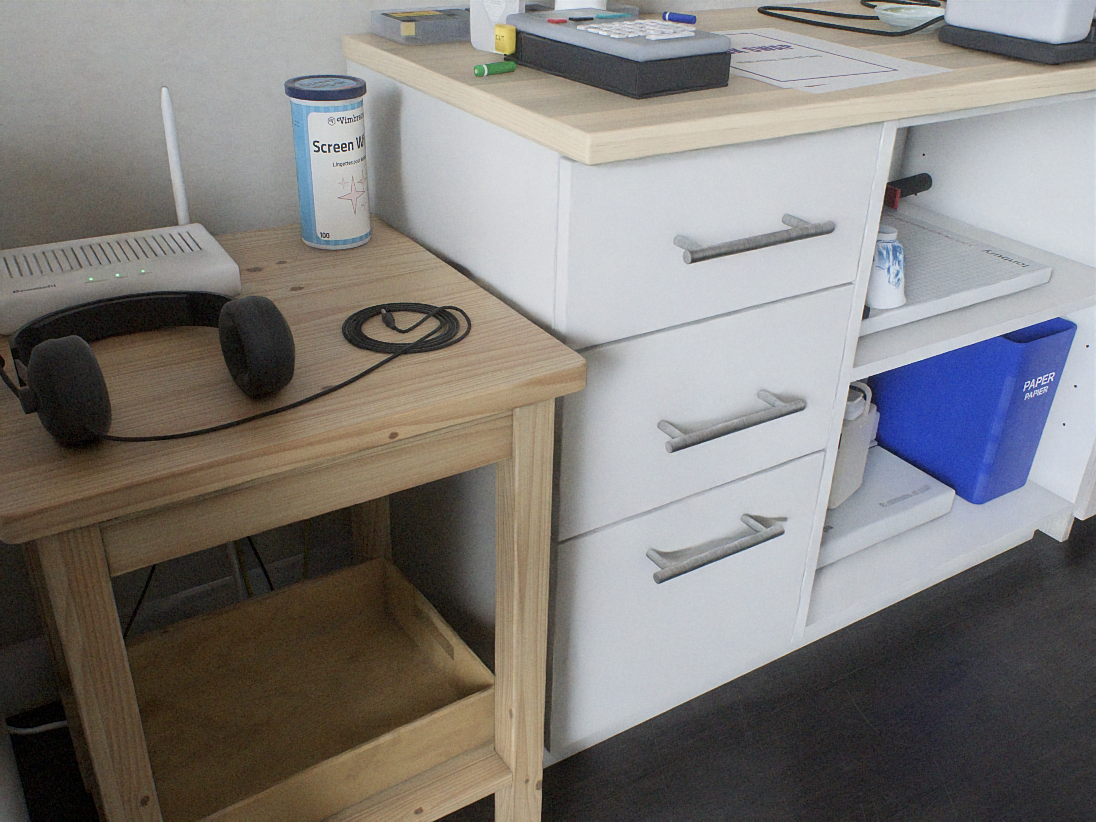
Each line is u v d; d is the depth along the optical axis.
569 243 0.861
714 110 0.871
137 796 0.775
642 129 0.815
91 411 0.654
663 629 1.155
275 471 0.698
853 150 0.996
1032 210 1.524
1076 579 1.578
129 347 0.812
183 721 1.044
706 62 0.927
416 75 1.010
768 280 1.009
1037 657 1.424
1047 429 1.589
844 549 1.422
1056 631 1.472
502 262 0.961
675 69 0.908
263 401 0.742
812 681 1.370
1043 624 1.485
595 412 0.958
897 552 1.458
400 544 1.385
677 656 1.191
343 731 1.038
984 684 1.374
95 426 0.662
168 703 1.064
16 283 0.835
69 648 0.693
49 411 0.649
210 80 1.101
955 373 1.530
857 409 1.423
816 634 1.433
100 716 0.728
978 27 1.138
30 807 1.160
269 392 0.754
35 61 1.007
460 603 1.252
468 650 1.051
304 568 1.373
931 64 1.083
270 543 1.387
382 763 0.959
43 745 1.238
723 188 0.927
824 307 1.071
